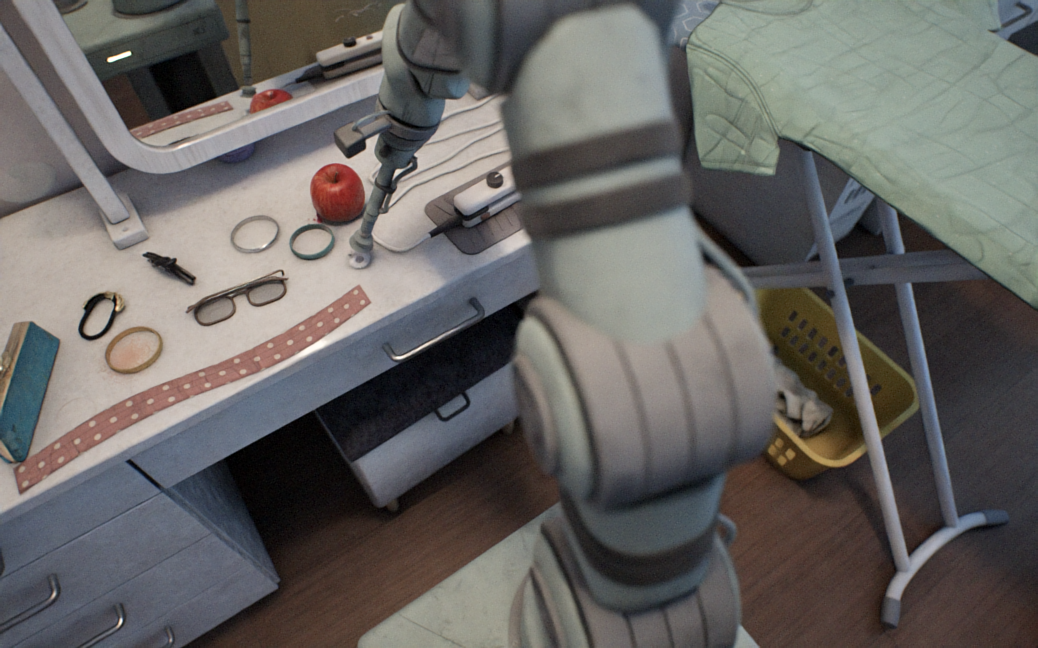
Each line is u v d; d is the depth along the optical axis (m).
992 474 1.535
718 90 1.019
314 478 1.537
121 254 0.917
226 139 0.906
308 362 0.833
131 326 0.847
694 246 0.297
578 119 0.271
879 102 0.941
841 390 1.613
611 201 0.276
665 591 0.378
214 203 0.973
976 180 0.849
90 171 0.846
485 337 1.229
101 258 0.913
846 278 1.208
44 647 0.978
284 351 0.823
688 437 0.288
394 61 0.625
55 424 0.768
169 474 0.859
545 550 0.437
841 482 1.526
